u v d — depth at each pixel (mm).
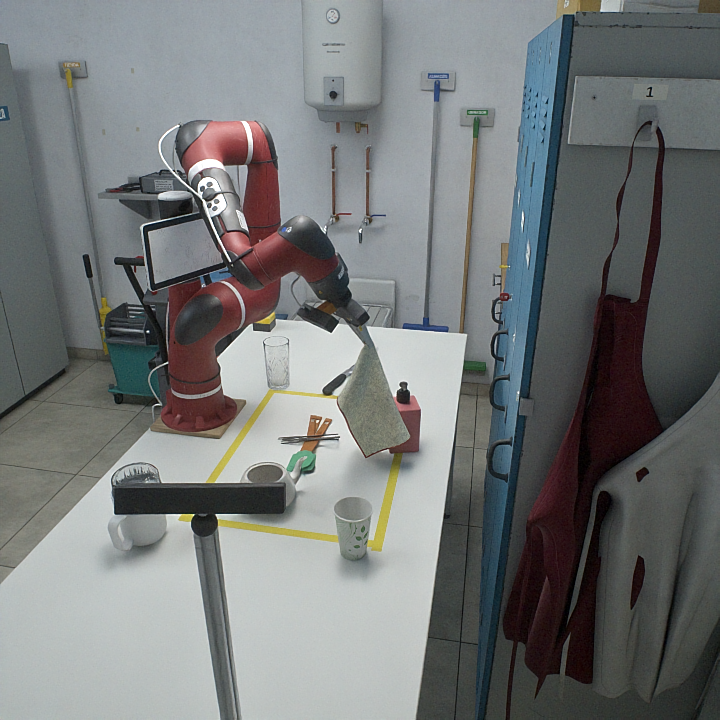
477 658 1825
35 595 1183
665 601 1217
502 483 1487
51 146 3535
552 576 1129
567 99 984
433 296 3466
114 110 3380
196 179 1397
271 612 1154
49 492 2805
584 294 1104
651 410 1119
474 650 2051
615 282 1085
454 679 1952
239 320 1623
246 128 1508
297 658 1063
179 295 1603
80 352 4072
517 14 2835
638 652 1312
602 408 1129
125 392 3455
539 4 2802
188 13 3104
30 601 1170
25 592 1190
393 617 1145
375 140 3187
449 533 2574
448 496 2608
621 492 1135
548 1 2790
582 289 1102
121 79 3303
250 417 1797
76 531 1351
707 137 950
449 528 2602
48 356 3680
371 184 3281
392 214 3325
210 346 1631
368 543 1324
